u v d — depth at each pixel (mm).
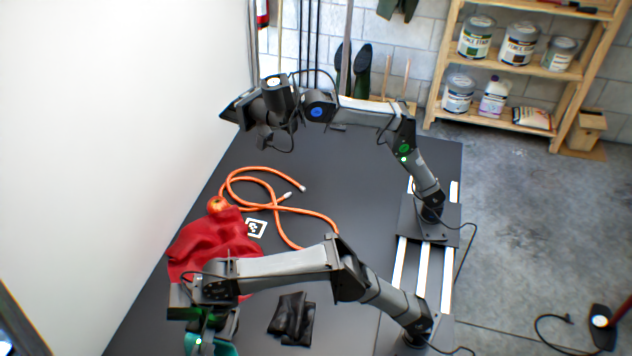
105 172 1048
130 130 1111
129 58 1050
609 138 3324
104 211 1075
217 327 1020
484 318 2319
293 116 1122
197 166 1525
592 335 2264
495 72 3219
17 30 746
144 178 1217
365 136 1831
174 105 1294
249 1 1635
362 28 3256
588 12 2600
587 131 3140
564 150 3244
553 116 3283
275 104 1070
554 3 2680
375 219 1533
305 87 3686
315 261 906
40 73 810
